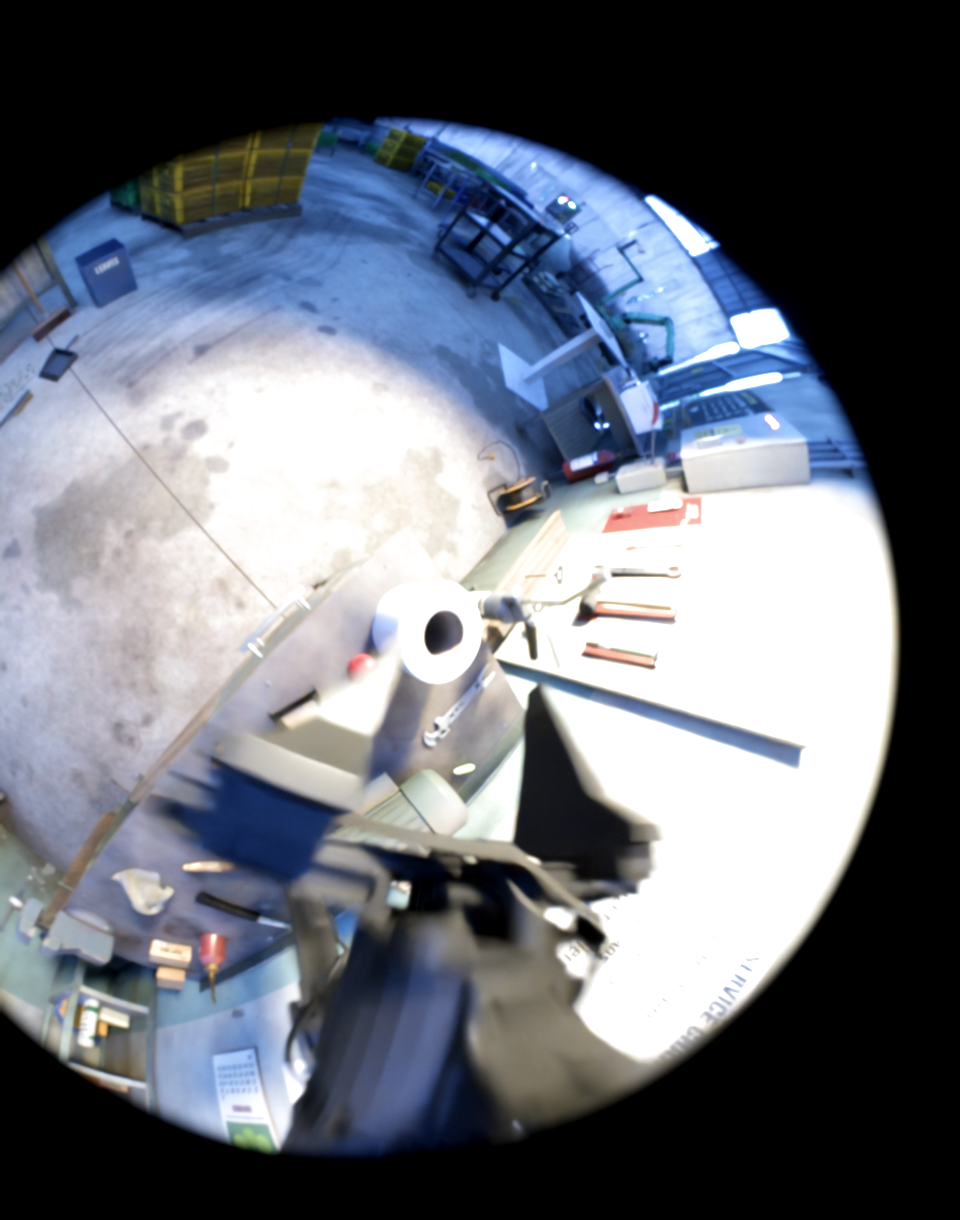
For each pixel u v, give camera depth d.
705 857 0.154
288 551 1.218
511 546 1.486
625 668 0.487
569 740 0.086
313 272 0.851
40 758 0.778
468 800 0.577
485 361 1.459
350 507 1.293
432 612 0.380
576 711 0.558
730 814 0.159
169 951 0.339
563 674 0.623
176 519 0.992
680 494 0.649
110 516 0.852
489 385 1.501
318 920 0.230
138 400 0.763
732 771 0.195
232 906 0.416
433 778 0.454
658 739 0.355
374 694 0.074
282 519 1.182
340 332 1.056
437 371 1.331
